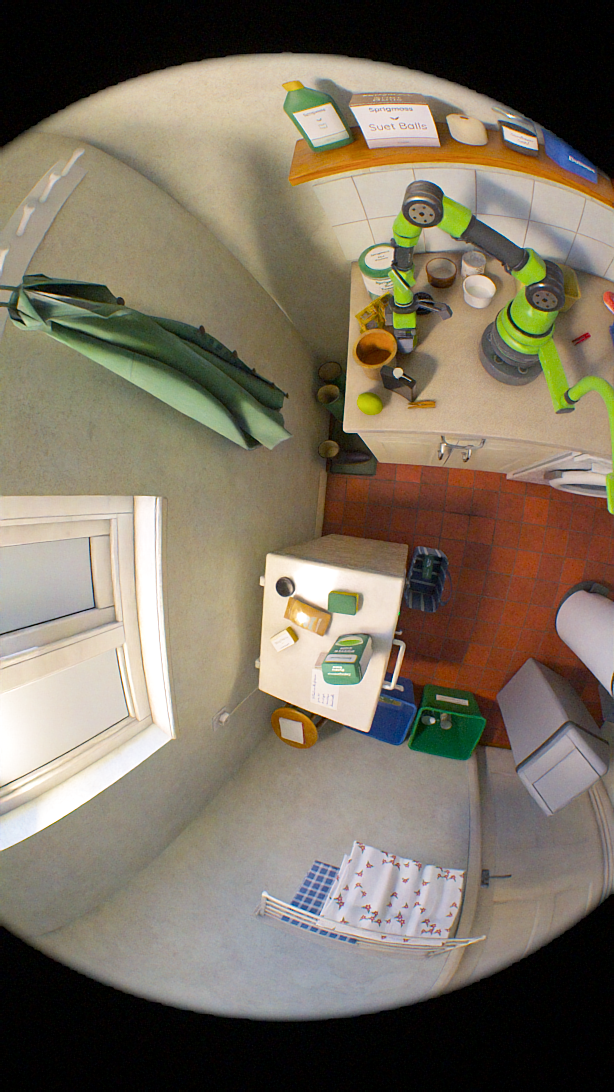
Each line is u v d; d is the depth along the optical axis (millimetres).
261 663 1017
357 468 1588
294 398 1170
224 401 546
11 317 184
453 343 550
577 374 406
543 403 469
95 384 422
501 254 225
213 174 318
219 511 834
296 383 1165
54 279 202
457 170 209
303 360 1193
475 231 210
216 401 506
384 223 453
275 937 341
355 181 329
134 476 549
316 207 437
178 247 467
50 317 219
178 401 480
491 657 1307
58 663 492
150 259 421
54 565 513
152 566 641
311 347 1242
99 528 593
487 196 248
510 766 1090
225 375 506
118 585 641
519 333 355
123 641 665
